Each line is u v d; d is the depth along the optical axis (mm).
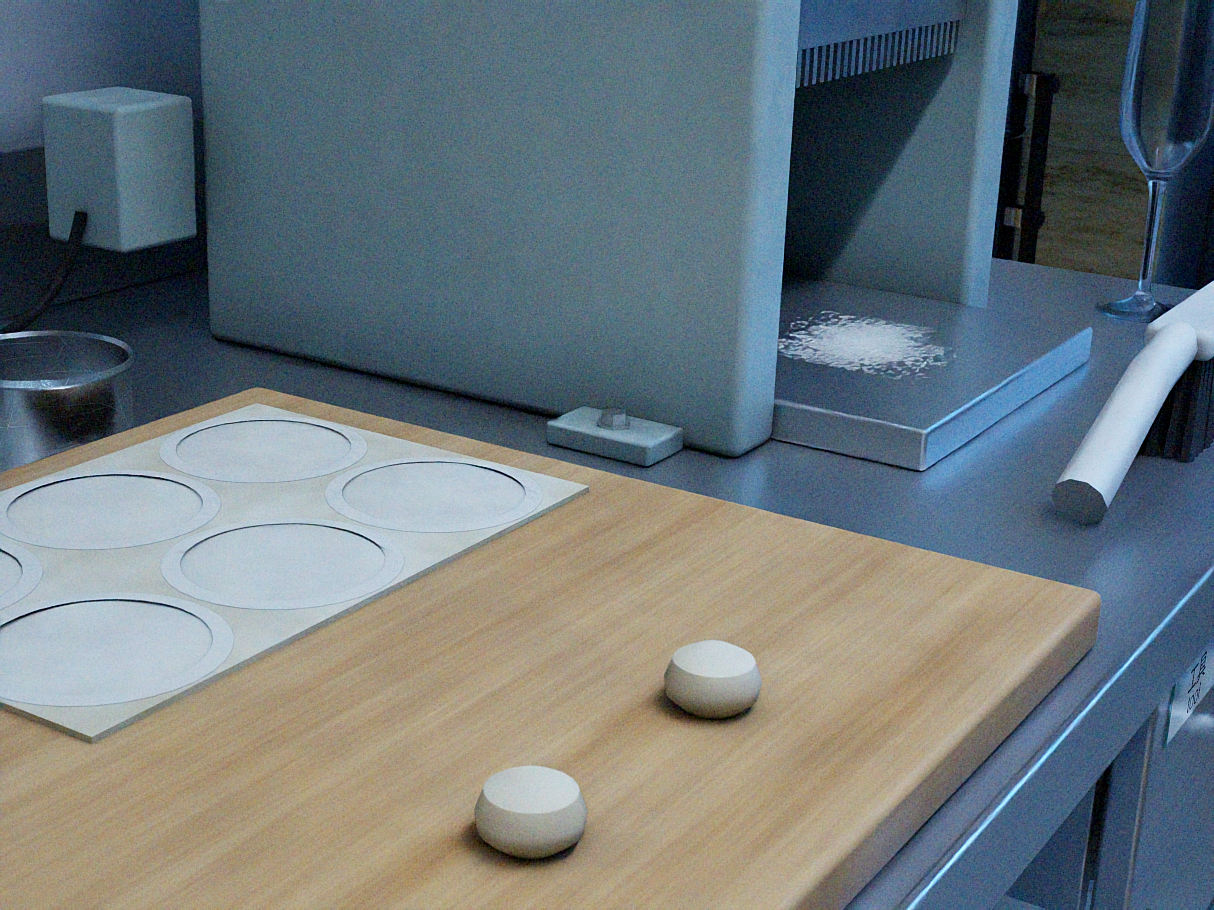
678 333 919
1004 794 617
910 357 1028
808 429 941
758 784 568
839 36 962
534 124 932
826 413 934
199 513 756
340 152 1003
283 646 648
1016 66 2969
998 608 701
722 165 882
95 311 1143
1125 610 764
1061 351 1062
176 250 1228
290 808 545
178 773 562
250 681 622
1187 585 792
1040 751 646
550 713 608
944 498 882
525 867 519
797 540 759
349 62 984
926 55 1062
